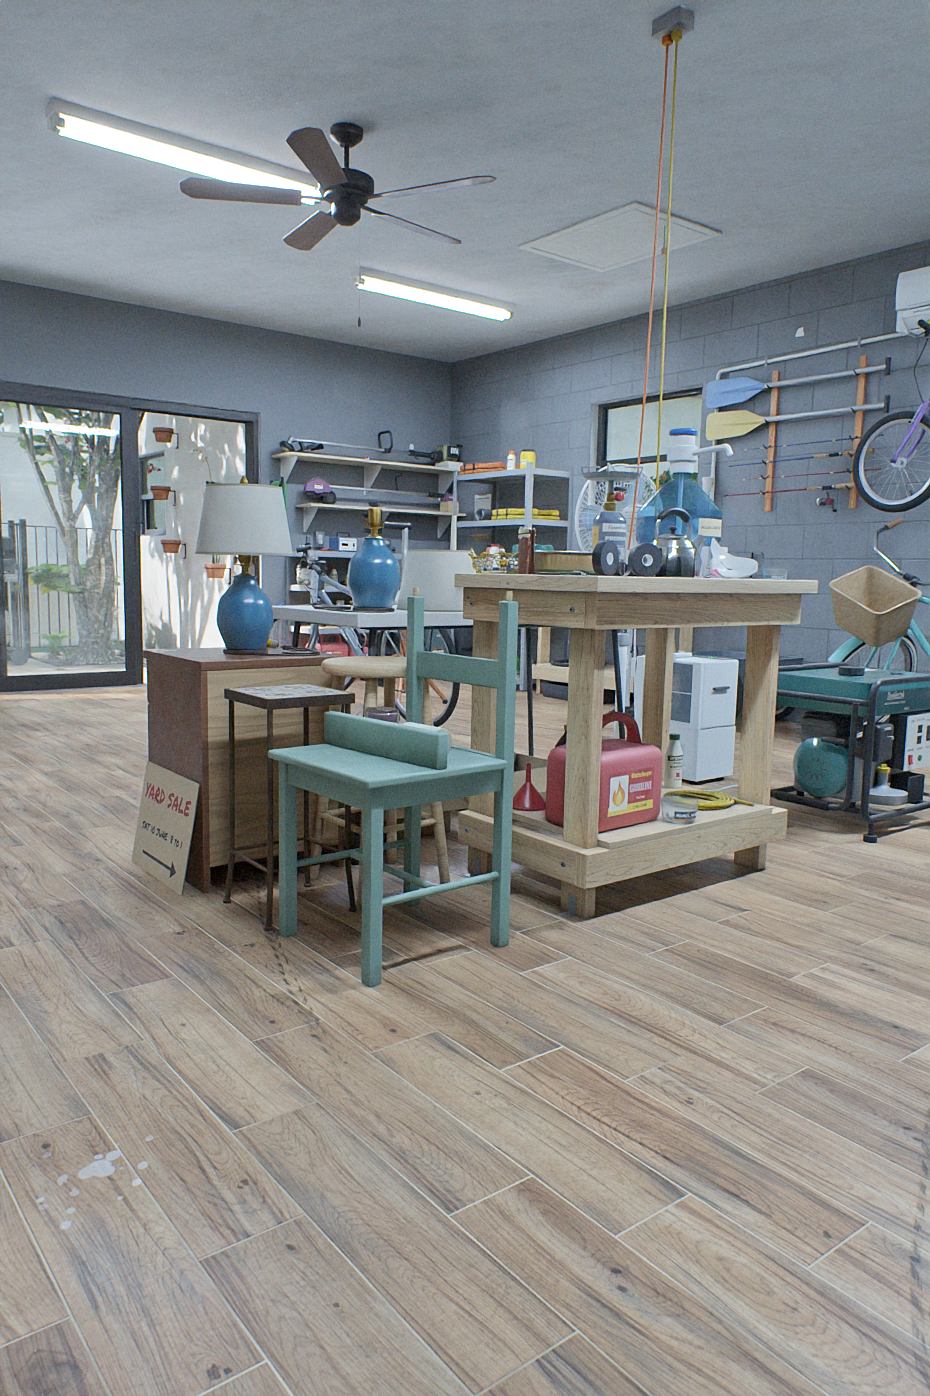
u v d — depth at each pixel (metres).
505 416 7.822
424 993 2.005
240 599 2.700
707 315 6.221
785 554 5.884
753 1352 1.093
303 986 2.027
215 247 5.454
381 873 2.011
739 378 5.986
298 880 2.717
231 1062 1.709
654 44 3.281
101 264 5.805
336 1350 1.083
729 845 2.737
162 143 4.018
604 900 2.603
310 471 7.638
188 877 2.669
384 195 3.903
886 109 3.699
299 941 2.273
